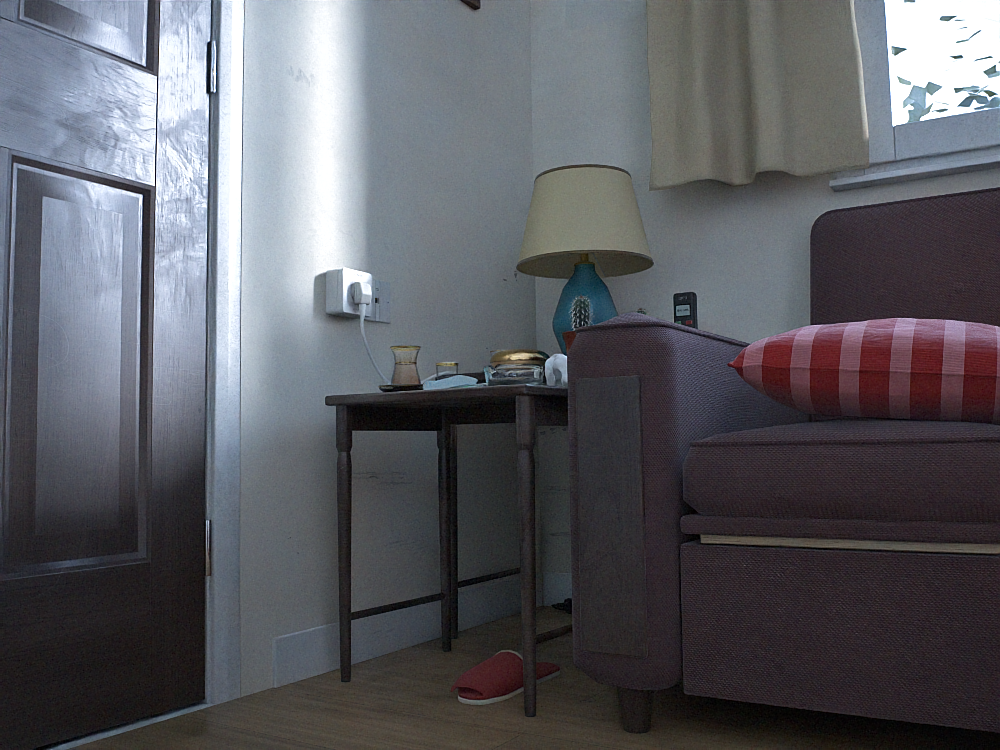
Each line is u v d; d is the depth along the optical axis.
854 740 1.243
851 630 1.132
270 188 1.638
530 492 1.409
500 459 2.234
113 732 1.328
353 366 1.801
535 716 1.391
